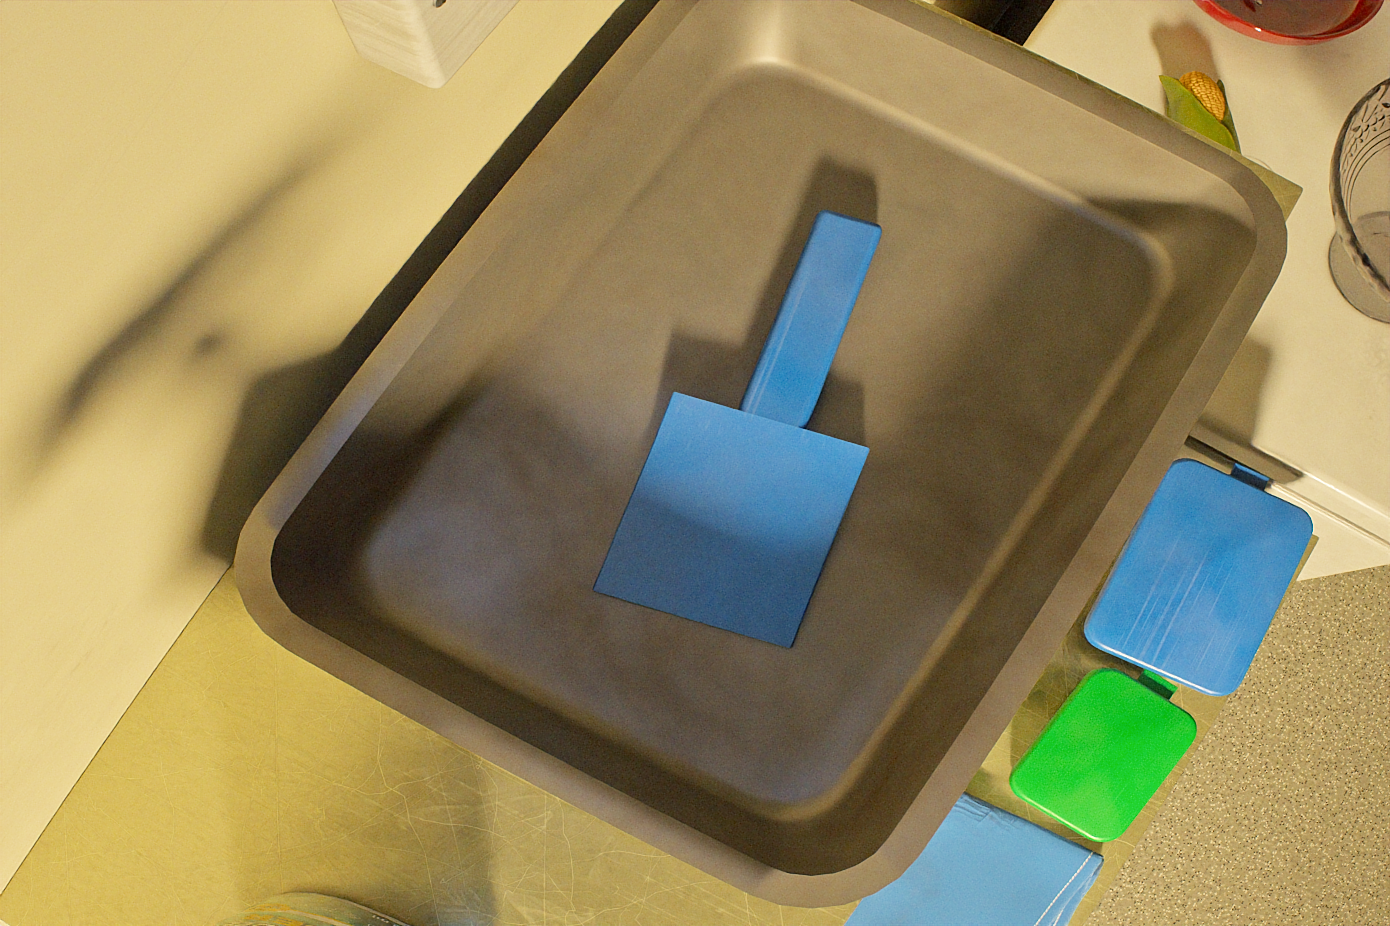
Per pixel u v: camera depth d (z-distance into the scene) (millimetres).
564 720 508
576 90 547
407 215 473
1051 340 549
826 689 518
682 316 549
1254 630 936
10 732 424
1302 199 1125
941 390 544
